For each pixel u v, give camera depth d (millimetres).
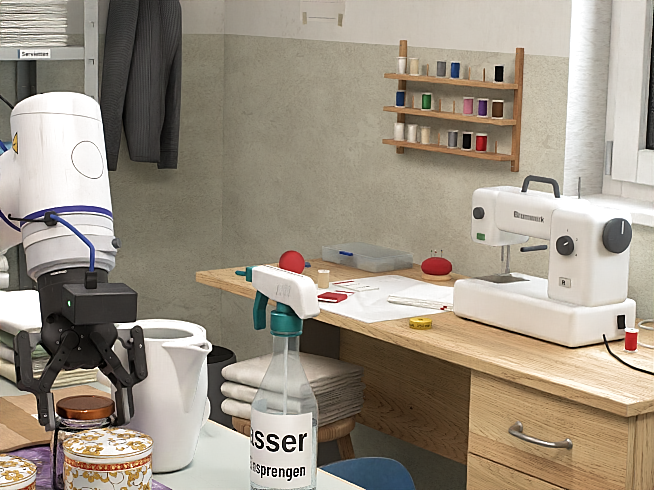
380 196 4011
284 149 4351
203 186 4594
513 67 3564
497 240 3151
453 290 3401
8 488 1310
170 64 4317
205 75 4540
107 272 1615
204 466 1705
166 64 4313
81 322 1497
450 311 3276
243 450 1767
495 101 3547
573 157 3471
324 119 4184
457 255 3781
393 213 3973
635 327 3160
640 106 3404
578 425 2689
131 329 1613
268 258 4464
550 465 2755
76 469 1403
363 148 4053
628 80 3424
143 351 1608
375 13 3965
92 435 1437
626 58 3424
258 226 4493
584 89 3460
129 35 4208
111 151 4283
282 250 4402
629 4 3403
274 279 1571
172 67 4326
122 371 1591
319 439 3407
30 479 1331
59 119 1605
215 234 4647
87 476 1398
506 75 3586
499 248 3655
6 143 3949
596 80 3480
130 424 1655
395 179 3954
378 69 3974
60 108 1609
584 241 2929
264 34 4385
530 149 3541
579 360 2863
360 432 4169
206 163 4588
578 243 2941
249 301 4566
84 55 3835
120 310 1513
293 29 4267
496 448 2870
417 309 3283
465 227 3748
